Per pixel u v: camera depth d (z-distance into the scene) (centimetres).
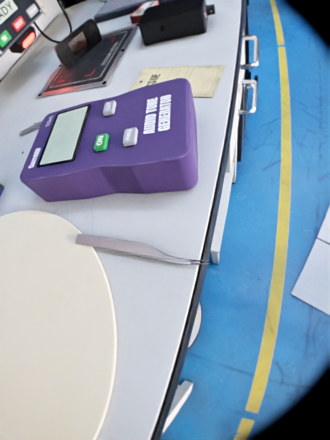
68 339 17.7
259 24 166.7
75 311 18.7
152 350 15.4
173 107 19.2
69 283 20.1
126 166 18.4
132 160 18.2
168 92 20.4
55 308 19.5
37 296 20.8
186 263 17.2
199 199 19.3
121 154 19.0
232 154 45.7
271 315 82.1
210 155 20.9
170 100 19.4
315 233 88.3
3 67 58.7
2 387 17.7
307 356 70.3
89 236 21.3
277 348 76.1
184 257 17.6
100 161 19.6
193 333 82.1
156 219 20.1
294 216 95.0
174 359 14.6
